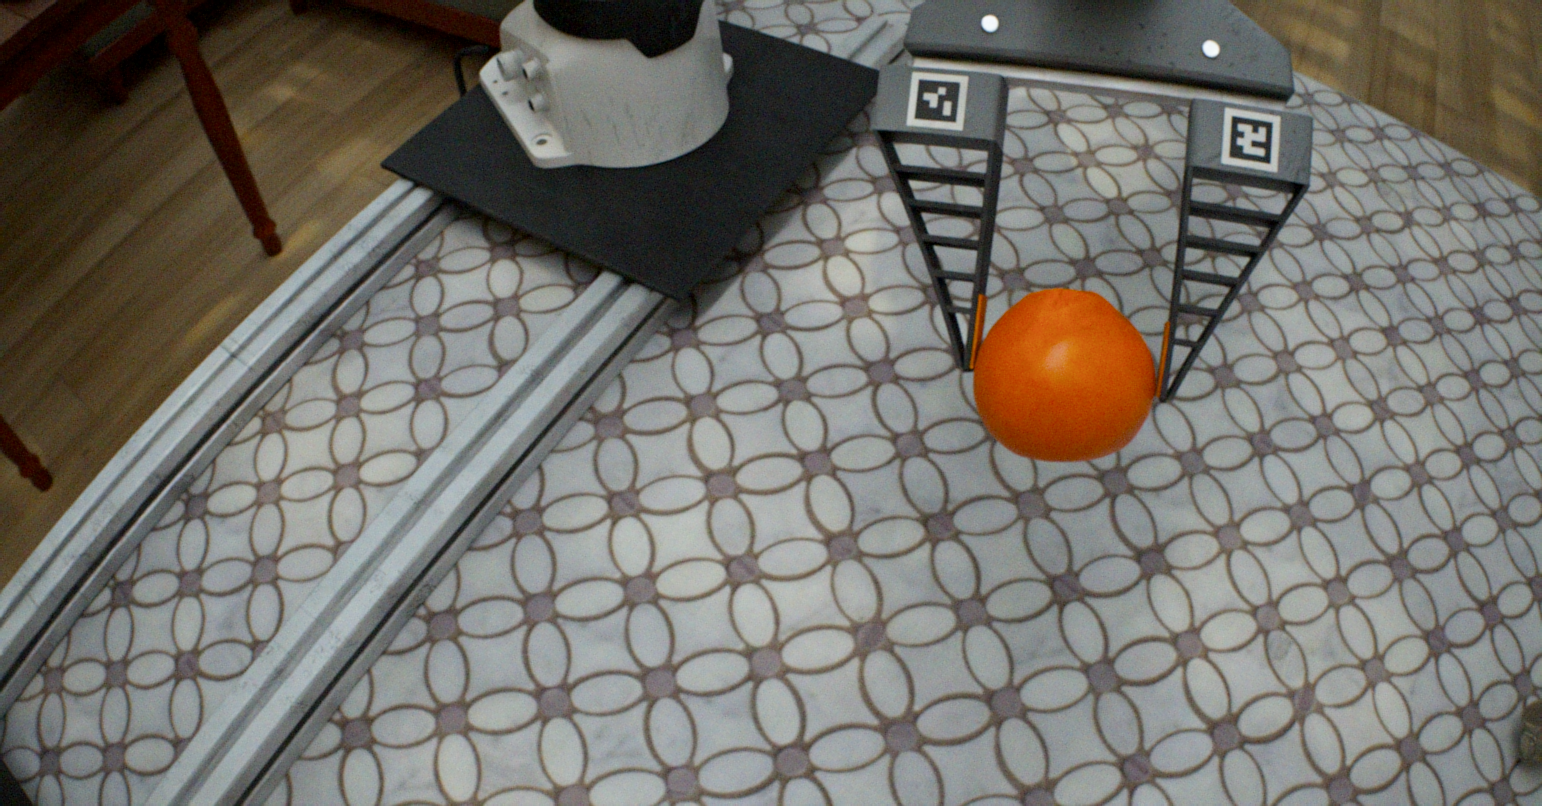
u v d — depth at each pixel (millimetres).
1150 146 806
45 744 475
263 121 2005
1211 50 271
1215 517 588
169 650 524
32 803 412
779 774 497
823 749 506
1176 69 276
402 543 531
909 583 565
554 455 616
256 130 1986
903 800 488
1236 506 592
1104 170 783
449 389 647
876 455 617
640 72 658
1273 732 501
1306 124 266
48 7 1011
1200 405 640
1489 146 2026
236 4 2375
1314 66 2165
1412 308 700
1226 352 668
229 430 613
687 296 638
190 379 601
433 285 704
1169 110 840
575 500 597
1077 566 570
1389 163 814
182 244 1767
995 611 553
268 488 598
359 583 523
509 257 720
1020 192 764
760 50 800
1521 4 2609
